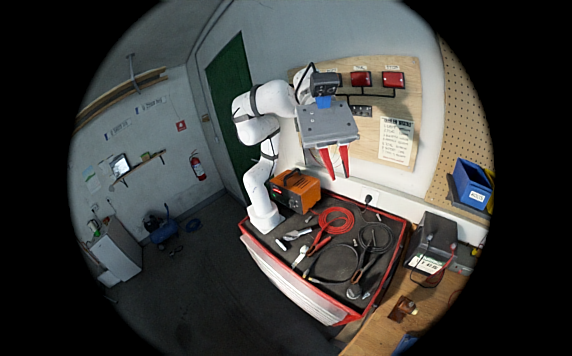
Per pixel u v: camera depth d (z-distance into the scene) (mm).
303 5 334
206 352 537
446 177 290
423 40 158
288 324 838
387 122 417
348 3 232
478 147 155
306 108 258
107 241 867
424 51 183
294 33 464
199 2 419
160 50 829
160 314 789
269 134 499
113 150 1173
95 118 783
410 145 385
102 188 1098
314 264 474
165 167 1880
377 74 351
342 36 353
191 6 426
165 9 306
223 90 1170
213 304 1033
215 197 2651
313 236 586
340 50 398
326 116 246
